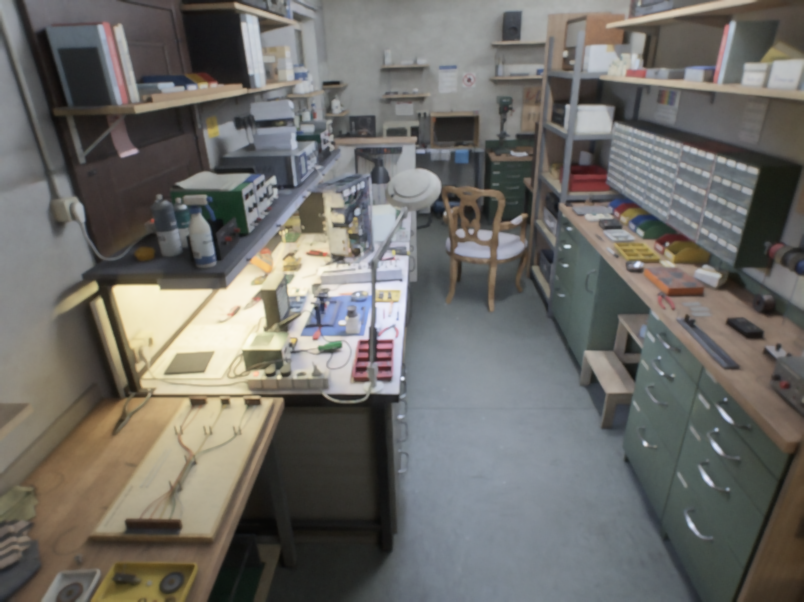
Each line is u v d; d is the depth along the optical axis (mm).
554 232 3947
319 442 1887
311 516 2056
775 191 1884
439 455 2577
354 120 6095
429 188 1933
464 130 6123
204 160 2550
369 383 1763
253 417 1593
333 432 1864
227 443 1486
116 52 1553
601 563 2002
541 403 2938
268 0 2757
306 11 4953
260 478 1978
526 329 3743
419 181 1958
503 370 3261
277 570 2017
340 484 1974
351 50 5944
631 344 2975
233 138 3017
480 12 5724
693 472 1813
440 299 4258
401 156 4144
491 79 6016
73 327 1629
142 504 1287
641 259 2451
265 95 3638
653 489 2134
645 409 2205
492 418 2829
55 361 1549
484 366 3310
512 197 5936
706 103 2466
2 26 1349
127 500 1301
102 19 1763
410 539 2129
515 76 5806
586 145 4104
